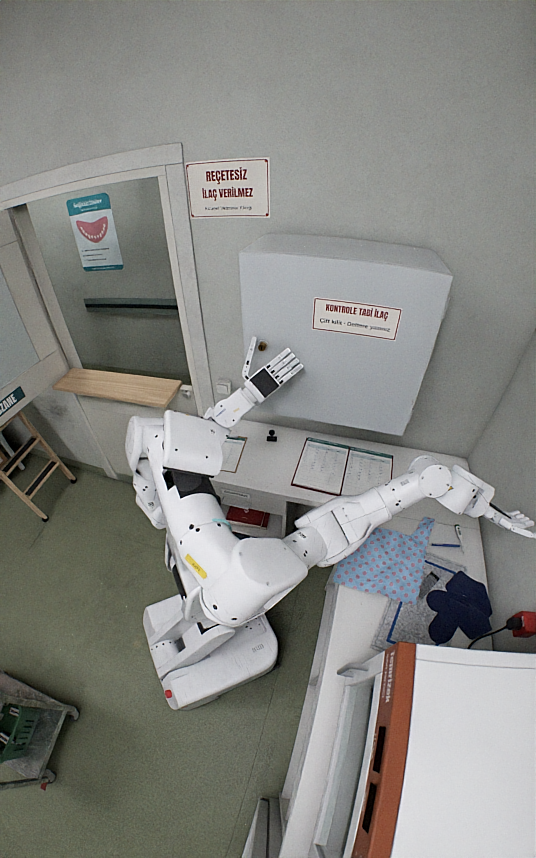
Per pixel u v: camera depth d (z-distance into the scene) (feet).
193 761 3.948
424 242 2.994
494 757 1.084
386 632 3.014
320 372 3.303
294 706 4.619
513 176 2.253
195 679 4.026
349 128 2.431
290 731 4.317
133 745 4.064
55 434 7.748
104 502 7.772
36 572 6.307
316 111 2.388
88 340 11.217
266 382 3.160
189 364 4.974
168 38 2.056
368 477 4.498
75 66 2.294
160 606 4.826
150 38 2.063
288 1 1.685
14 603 5.729
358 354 3.044
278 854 1.762
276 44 1.998
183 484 1.820
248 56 2.118
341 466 4.650
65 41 2.077
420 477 2.208
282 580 1.614
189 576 2.482
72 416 6.939
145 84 2.423
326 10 1.691
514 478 3.307
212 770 3.854
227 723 4.423
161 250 8.216
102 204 7.538
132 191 7.164
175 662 3.961
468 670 1.445
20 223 4.033
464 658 1.498
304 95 2.302
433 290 2.426
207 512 1.829
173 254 3.783
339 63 2.022
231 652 4.325
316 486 4.406
